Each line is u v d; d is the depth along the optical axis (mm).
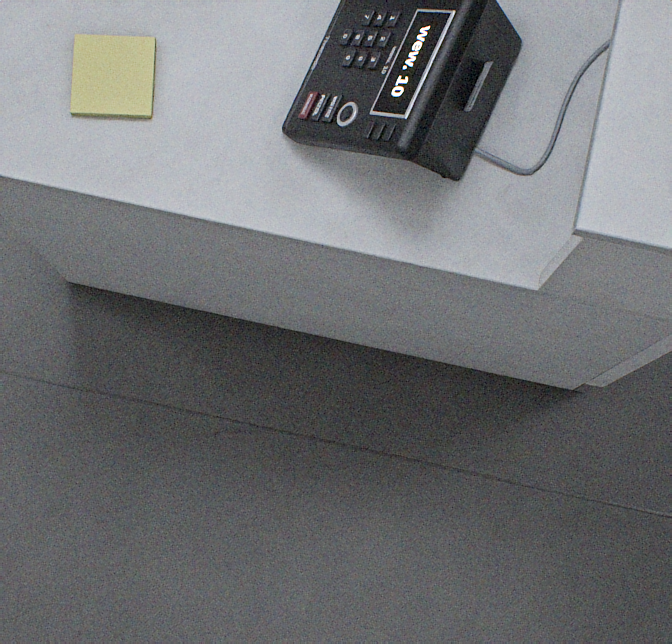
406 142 1448
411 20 1506
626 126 1290
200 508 2294
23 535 2286
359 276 1730
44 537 2286
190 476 2299
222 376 2316
